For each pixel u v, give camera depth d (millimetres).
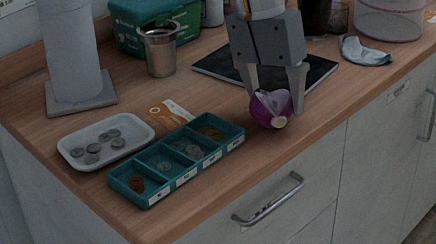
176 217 694
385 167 1214
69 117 907
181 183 741
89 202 743
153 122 883
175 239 695
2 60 985
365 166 1119
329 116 877
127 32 1062
